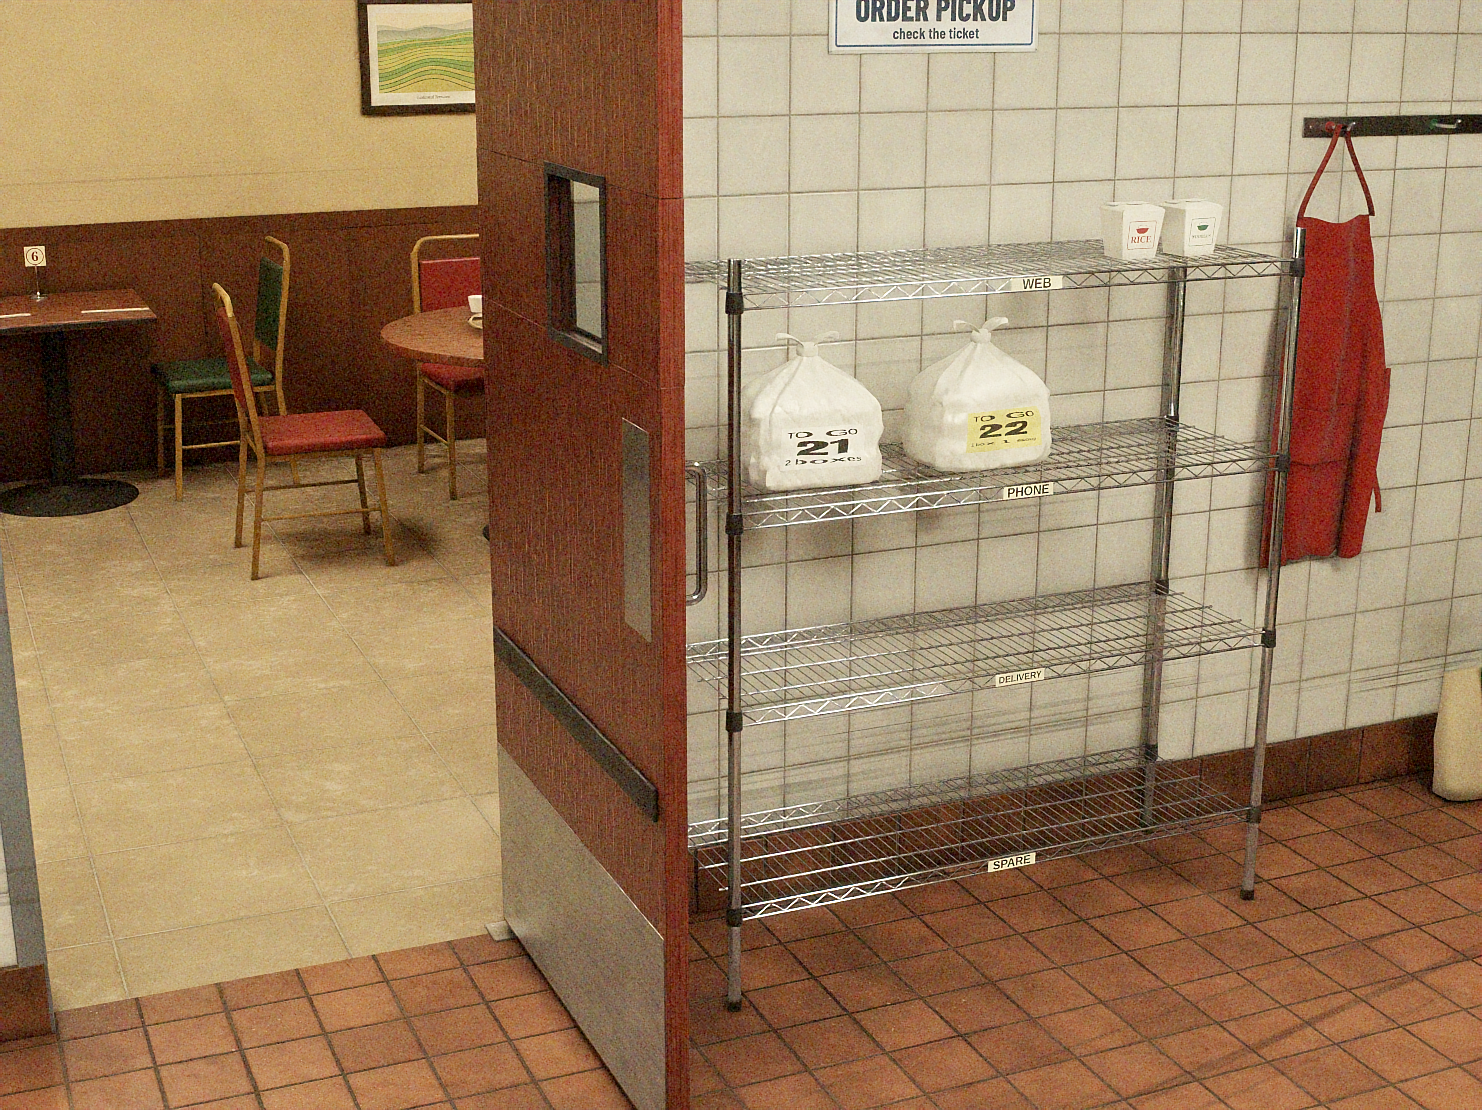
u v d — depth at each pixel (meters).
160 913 4.252
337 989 3.940
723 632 4.122
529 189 3.481
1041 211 4.163
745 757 4.222
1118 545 4.467
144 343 7.918
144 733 5.259
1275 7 4.263
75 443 7.910
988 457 3.892
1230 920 4.238
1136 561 4.499
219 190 7.886
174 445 8.070
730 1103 3.549
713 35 3.777
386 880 4.417
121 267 7.806
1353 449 4.613
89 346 7.836
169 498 7.601
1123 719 4.603
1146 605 4.543
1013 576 4.375
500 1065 3.670
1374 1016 3.841
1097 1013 3.859
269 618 6.198
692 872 4.236
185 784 4.930
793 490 4.101
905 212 4.037
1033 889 4.384
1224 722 4.728
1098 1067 3.667
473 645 5.958
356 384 8.307
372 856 4.537
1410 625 4.888
